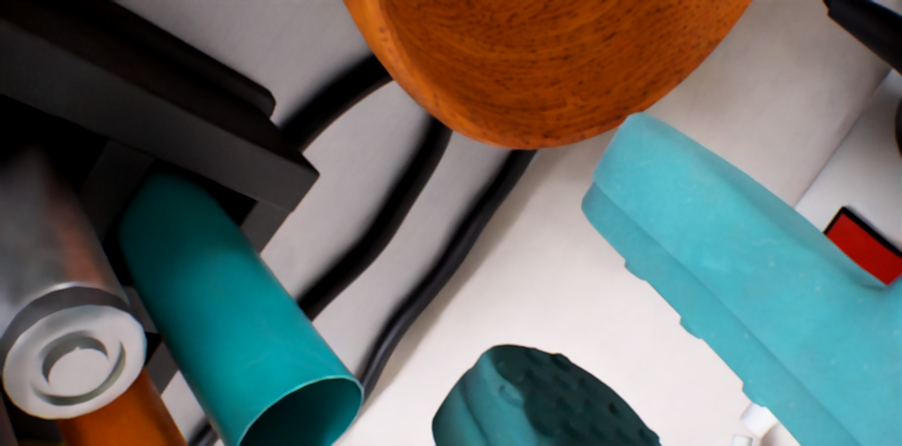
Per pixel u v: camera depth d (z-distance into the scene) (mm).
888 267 150
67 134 107
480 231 231
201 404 95
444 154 205
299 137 158
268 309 98
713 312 51
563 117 139
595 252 238
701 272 53
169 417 115
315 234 190
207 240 105
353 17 96
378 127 180
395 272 226
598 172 66
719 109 227
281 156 124
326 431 105
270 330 94
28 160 82
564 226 245
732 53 229
